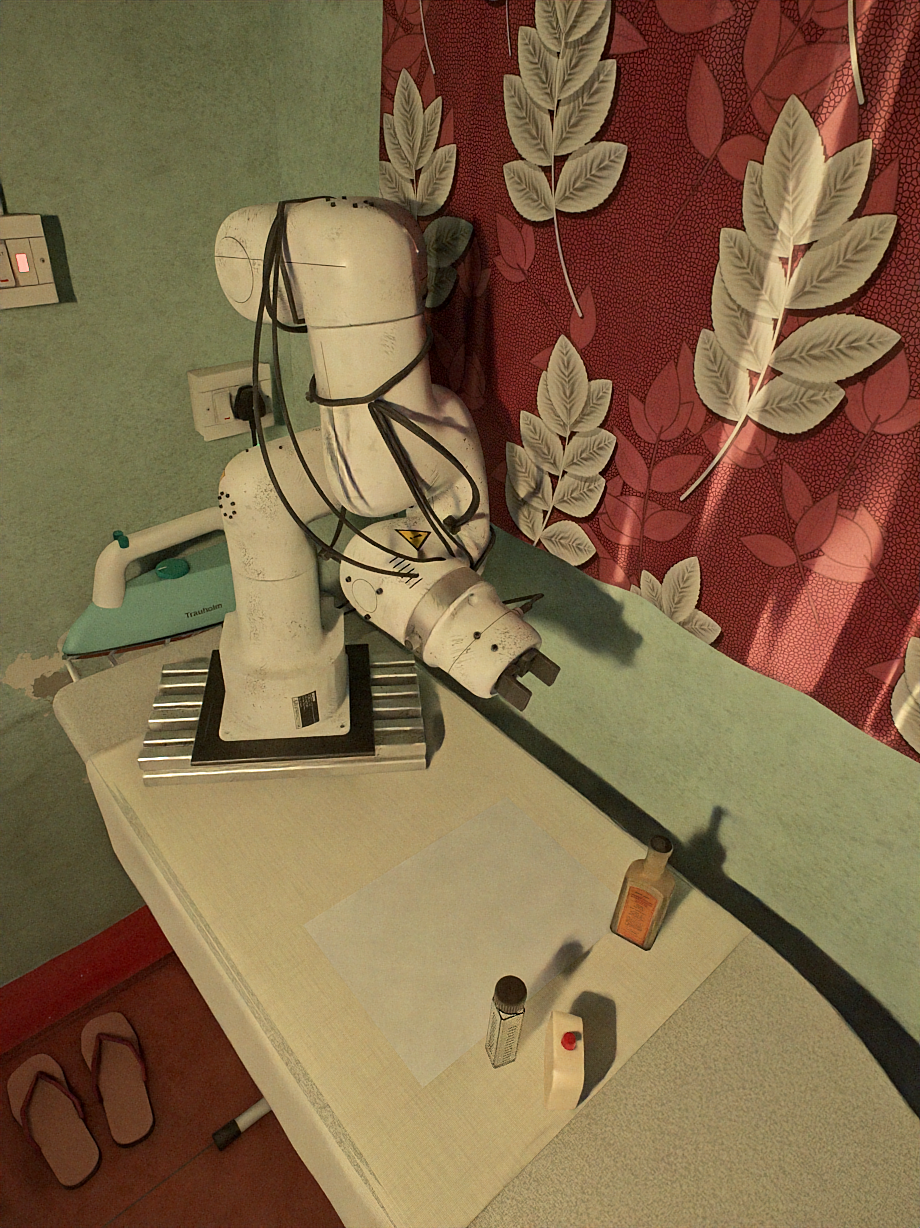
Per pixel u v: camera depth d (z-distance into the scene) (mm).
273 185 989
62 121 810
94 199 864
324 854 726
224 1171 1253
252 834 740
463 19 555
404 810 774
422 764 811
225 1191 1230
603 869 729
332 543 723
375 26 773
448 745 852
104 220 881
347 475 532
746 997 633
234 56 889
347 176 887
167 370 1011
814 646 519
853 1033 614
